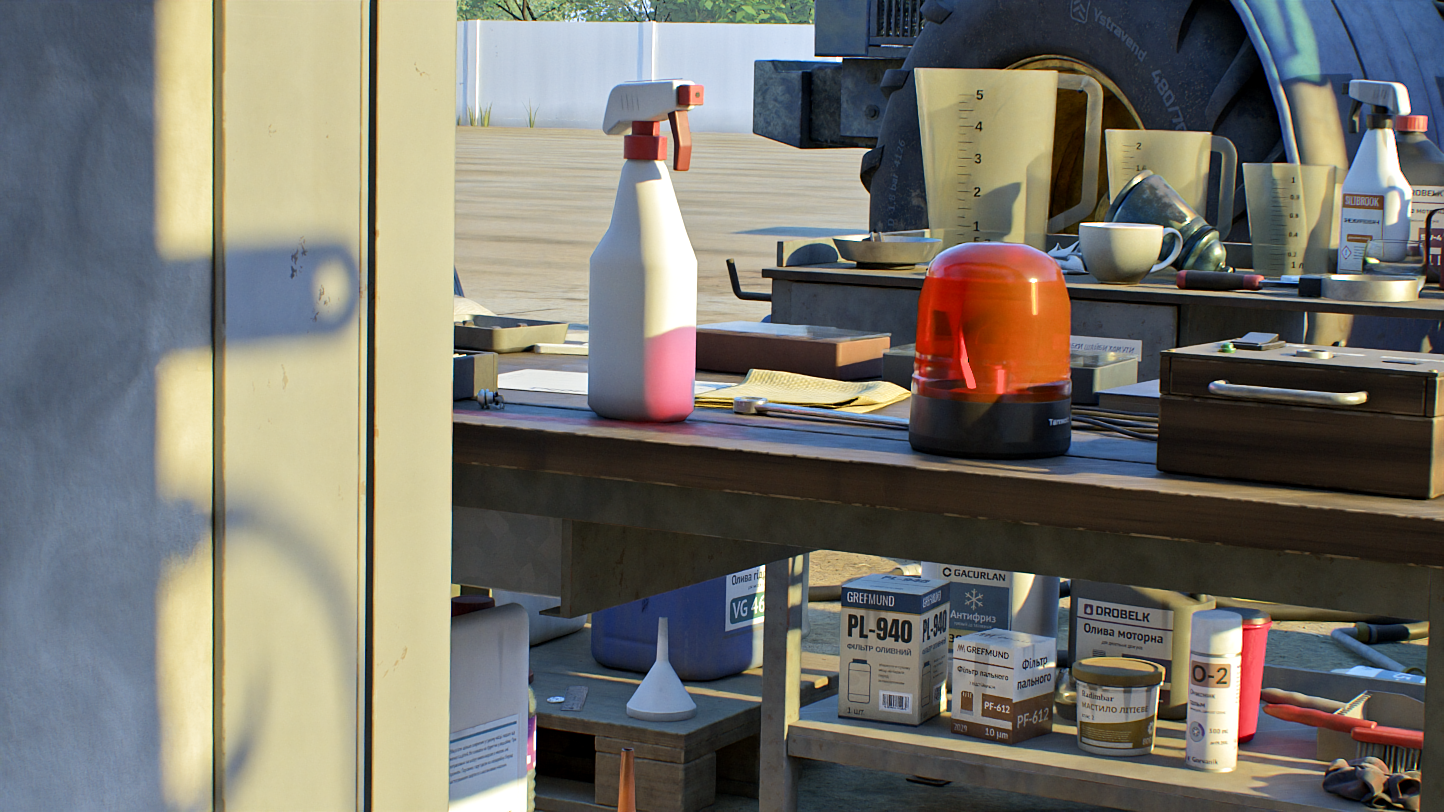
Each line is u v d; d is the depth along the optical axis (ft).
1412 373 6.042
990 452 6.564
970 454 6.577
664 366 7.076
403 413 2.986
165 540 2.468
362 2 2.627
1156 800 11.469
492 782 8.536
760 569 13.961
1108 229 11.455
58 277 2.327
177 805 2.510
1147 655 12.587
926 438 6.646
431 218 2.992
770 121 25.902
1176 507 6.109
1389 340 19.263
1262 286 11.231
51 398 2.331
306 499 2.613
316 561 2.634
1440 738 5.947
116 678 2.427
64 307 2.336
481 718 8.466
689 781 12.752
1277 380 6.217
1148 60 20.178
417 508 3.016
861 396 7.346
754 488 6.659
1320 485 6.183
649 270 7.048
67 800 2.387
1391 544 5.868
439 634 3.061
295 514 2.601
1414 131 12.112
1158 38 20.102
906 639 12.303
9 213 2.269
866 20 24.941
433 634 3.053
